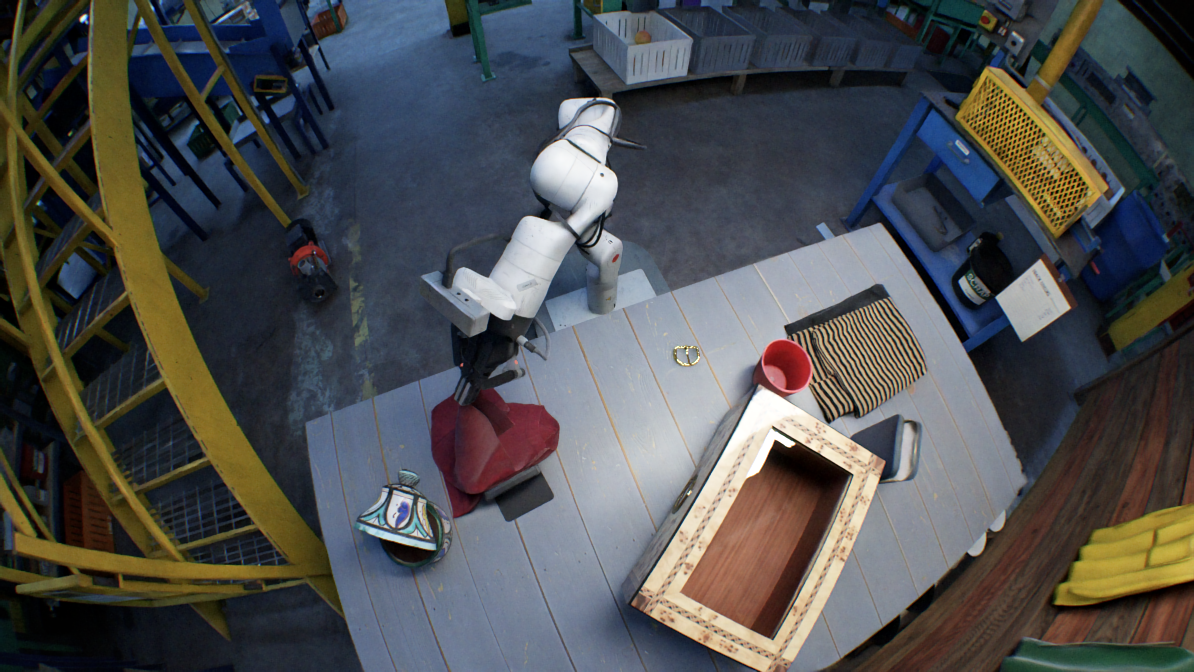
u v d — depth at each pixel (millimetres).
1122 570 361
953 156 1195
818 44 2169
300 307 1691
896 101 2633
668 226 1896
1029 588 681
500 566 666
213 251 1870
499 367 832
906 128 1351
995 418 780
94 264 1254
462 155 2116
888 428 629
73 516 858
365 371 1562
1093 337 1708
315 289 1576
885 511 702
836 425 785
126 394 685
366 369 1566
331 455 736
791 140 2237
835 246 987
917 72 3012
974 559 1092
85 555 257
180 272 1493
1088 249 889
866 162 2203
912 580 632
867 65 2441
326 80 2686
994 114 943
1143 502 457
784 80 2576
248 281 1762
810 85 2578
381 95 2469
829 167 2148
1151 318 1183
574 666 588
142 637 817
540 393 810
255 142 2258
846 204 2019
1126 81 1367
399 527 517
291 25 1538
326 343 1613
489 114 2286
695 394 814
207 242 1907
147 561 425
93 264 1245
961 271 1436
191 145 2229
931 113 1203
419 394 802
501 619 622
